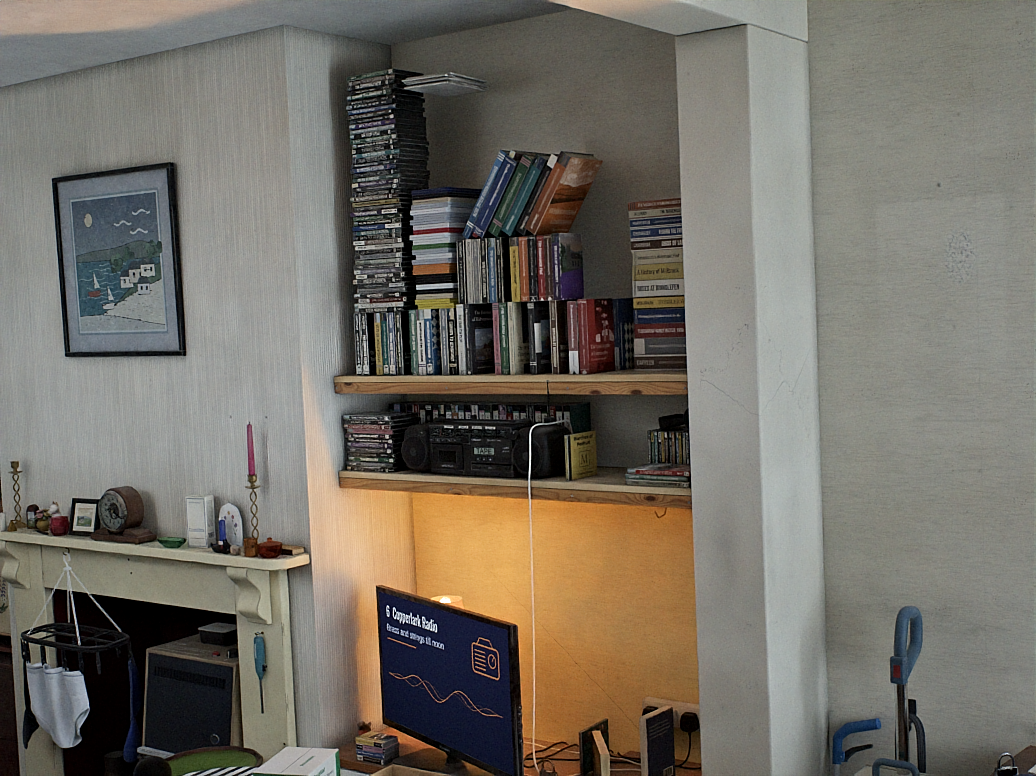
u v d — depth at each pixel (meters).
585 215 3.982
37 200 4.746
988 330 3.322
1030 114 3.228
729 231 3.325
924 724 3.490
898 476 3.483
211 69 4.183
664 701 3.911
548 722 4.195
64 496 4.778
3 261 4.889
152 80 4.347
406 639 4.049
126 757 4.529
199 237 4.270
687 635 3.882
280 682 4.150
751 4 3.275
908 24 3.383
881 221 3.460
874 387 3.503
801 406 3.503
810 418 3.547
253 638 4.206
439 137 4.279
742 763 3.410
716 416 3.382
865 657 3.571
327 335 4.136
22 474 4.916
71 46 4.177
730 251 3.327
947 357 3.386
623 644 4.012
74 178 4.571
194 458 4.360
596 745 3.690
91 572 4.663
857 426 3.538
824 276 3.561
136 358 4.493
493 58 4.135
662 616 3.927
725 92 3.304
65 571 4.750
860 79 3.466
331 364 4.150
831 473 3.589
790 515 3.449
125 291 4.486
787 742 3.435
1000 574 3.348
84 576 4.688
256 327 4.149
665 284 3.643
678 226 3.608
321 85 4.116
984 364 3.334
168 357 4.398
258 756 4.116
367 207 4.070
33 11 3.691
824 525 3.612
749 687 3.383
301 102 4.048
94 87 4.519
